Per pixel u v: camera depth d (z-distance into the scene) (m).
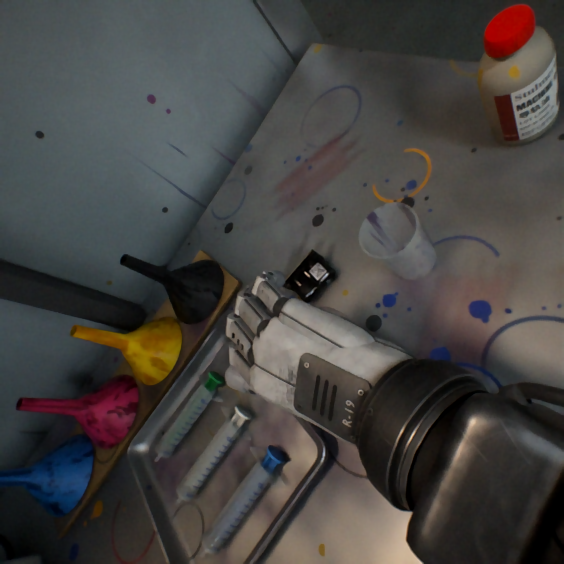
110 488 0.514
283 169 0.534
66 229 0.521
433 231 0.385
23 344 0.559
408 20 1.725
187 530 0.427
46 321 0.562
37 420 0.627
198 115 0.553
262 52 0.569
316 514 0.360
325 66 0.553
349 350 0.200
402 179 0.424
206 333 0.509
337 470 0.362
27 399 0.463
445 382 0.166
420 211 0.400
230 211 0.568
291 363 0.213
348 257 0.429
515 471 0.140
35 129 0.458
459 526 0.146
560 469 0.136
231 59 0.548
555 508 0.143
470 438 0.146
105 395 0.517
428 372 0.172
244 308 0.250
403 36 1.712
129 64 0.482
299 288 0.421
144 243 0.591
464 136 0.402
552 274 0.321
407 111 0.451
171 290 0.495
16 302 0.529
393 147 0.445
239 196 0.568
